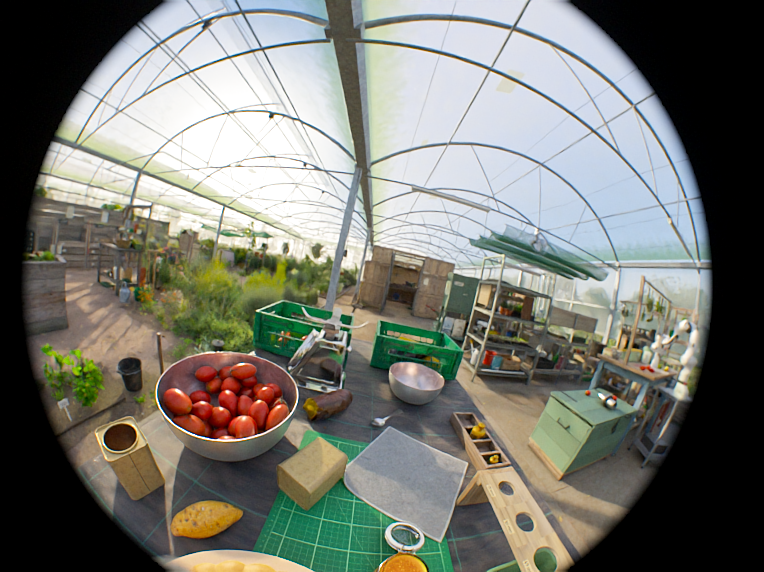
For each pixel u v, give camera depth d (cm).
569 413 90.4
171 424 18.7
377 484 29.3
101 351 86.7
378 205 489.0
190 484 17.0
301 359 58.8
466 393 72.3
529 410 173.8
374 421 49.7
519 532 10.9
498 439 43.9
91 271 213.4
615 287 254.2
